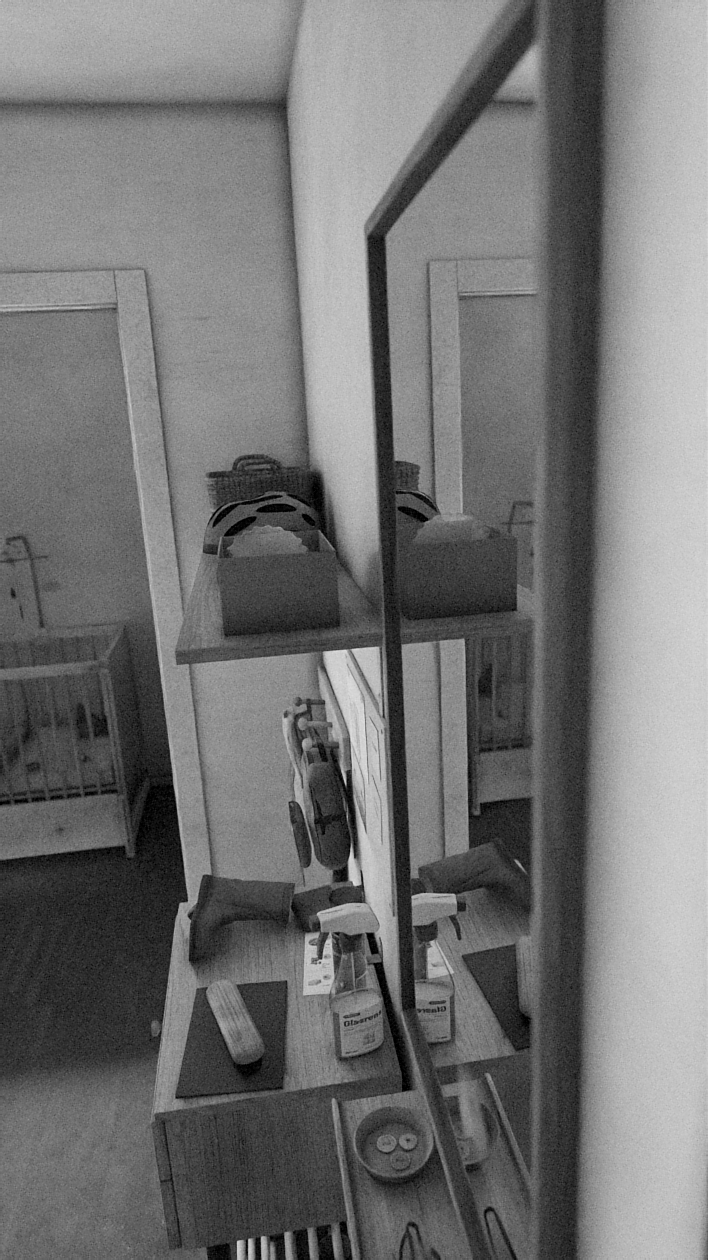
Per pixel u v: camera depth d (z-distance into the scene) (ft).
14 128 5.607
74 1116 7.017
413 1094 3.487
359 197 3.150
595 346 1.218
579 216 1.168
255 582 3.273
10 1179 6.453
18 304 5.847
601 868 1.380
